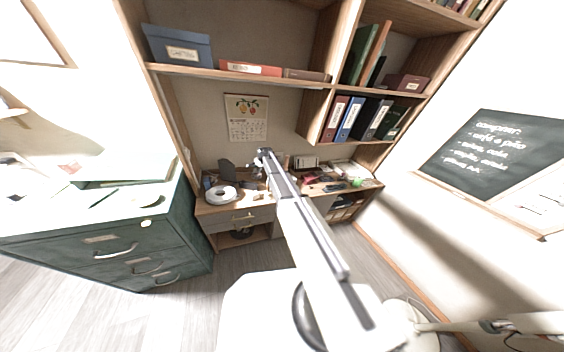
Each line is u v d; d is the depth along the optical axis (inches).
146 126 32.91
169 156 34.73
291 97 37.68
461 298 37.68
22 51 21.53
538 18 23.81
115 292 40.74
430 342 37.47
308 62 33.11
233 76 22.23
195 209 34.19
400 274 51.07
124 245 25.17
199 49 19.80
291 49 30.59
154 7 22.25
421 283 45.81
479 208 30.55
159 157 33.46
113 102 28.56
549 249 25.91
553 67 23.33
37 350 31.62
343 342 8.48
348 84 29.89
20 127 27.25
